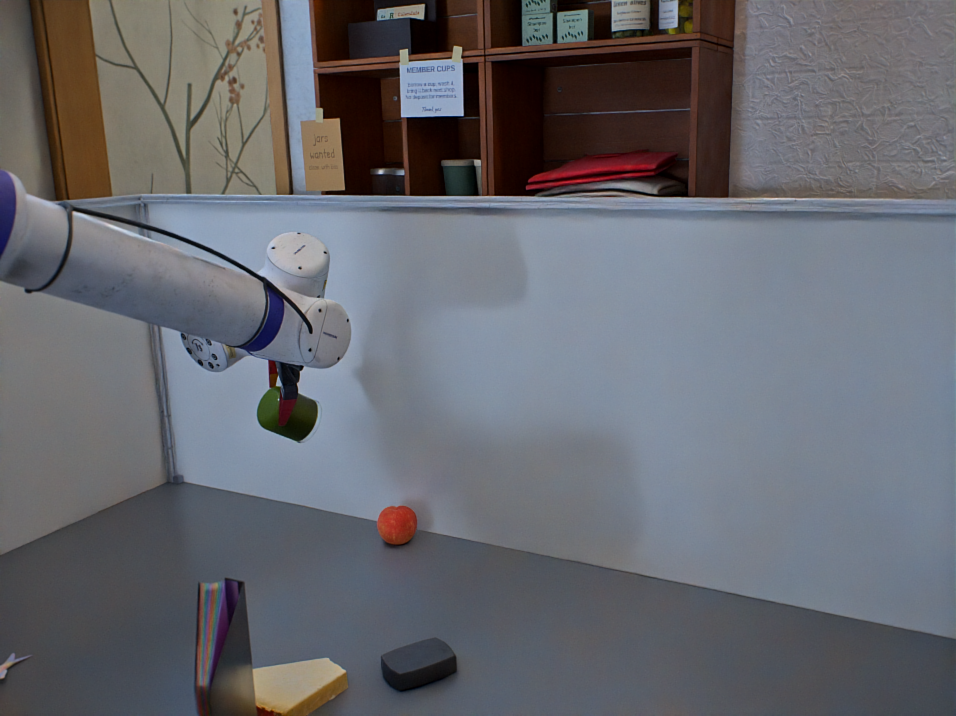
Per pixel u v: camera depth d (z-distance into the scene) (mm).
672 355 1638
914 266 1421
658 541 1733
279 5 2316
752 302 1551
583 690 1403
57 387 2017
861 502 1539
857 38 1711
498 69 1833
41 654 1545
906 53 1678
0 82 2671
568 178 1871
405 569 1814
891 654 1476
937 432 1459
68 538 2002
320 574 1803
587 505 1788
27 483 1972
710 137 1725
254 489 2210
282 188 2418
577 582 1742
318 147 2047
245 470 2210
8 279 970
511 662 1483
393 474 1998
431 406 1911
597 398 1727
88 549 1944
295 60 2330
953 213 1363
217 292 1145
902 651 1484
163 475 2311
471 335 1827
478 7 1793
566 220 1677
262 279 1220
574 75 1976
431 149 2045
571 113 2010
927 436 1467
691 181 1669
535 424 1803
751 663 1462
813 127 1781
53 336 1997
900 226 1418
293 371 1561
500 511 1887
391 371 1939
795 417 1560
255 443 2174
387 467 2002
